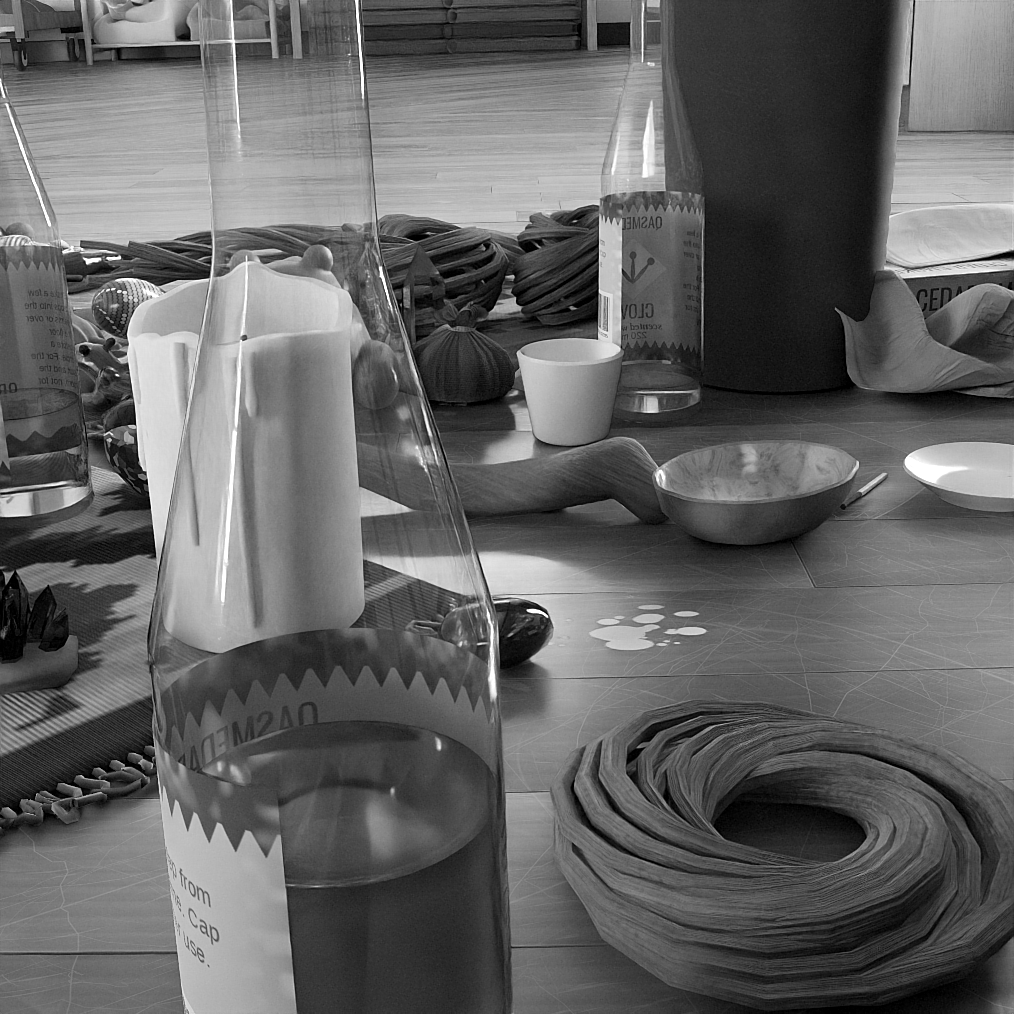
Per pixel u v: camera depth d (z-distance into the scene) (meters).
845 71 0.772
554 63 4.704
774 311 0.819
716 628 0.538
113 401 0.806
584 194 1.676
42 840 0.412
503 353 0.827
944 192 1.634
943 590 0.566
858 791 0.392
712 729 0.420
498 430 0.787
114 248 1.158
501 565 0.603
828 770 0.401
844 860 0.354
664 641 0.527
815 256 0.807
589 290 0.980
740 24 0.768
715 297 0.831
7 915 0.378
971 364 0.801
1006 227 1.089
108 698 0.488
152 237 1.460
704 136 0.803
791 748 0.406
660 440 0.762
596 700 0.487
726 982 0.329
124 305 0.976
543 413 0.749
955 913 0.345
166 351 0.484
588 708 0.481
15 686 0.488
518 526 0.646
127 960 0.360
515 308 1.068
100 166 2.115
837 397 0.832
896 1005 0.336
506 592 0.576
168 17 5.780
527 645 0.504
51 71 5.308
